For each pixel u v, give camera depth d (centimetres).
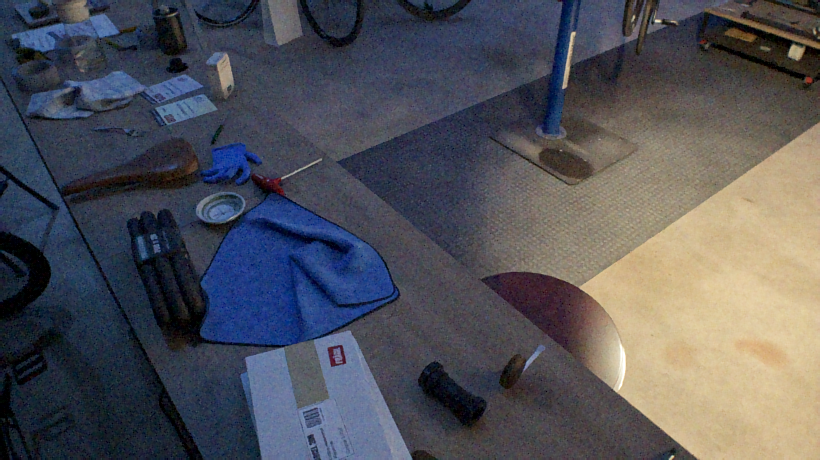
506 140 322.9
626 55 406.4
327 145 323.8
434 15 454.8
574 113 344.4
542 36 432.8
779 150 315.5
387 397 85.9
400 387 87.2
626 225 269.3
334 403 78.3
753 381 205.1
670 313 229.4
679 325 224.8
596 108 350.6
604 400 85.1
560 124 335.1
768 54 377.3
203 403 85.5
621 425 82.0
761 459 183.1
